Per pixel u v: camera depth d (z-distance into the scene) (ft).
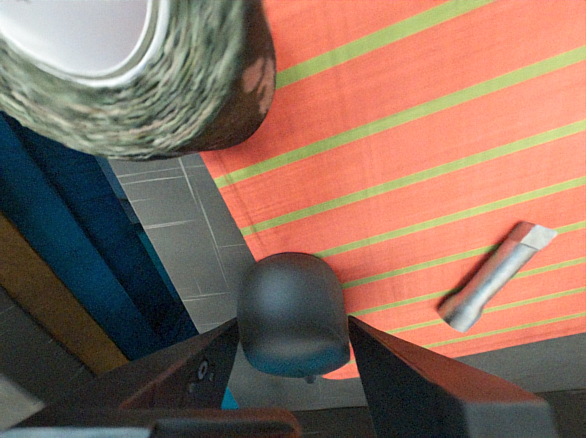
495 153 0.284
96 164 0.644
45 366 0.306
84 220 0.590
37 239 0.394
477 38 0.226
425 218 0.329
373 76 0.240
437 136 0.272
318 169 0.290
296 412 0.654
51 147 0.529
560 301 0.426
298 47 0.227
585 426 0.549
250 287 0.317
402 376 0.201
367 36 0.223
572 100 0.255
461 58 0.234
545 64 0.238
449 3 0.212
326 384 0.586
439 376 0.168
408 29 0.221
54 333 0.324
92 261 0.491
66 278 0.434
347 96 0.249
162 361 0.195
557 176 0.301
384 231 0.339
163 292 0.875
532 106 0.258
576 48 0.231
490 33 0.224
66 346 0.337
